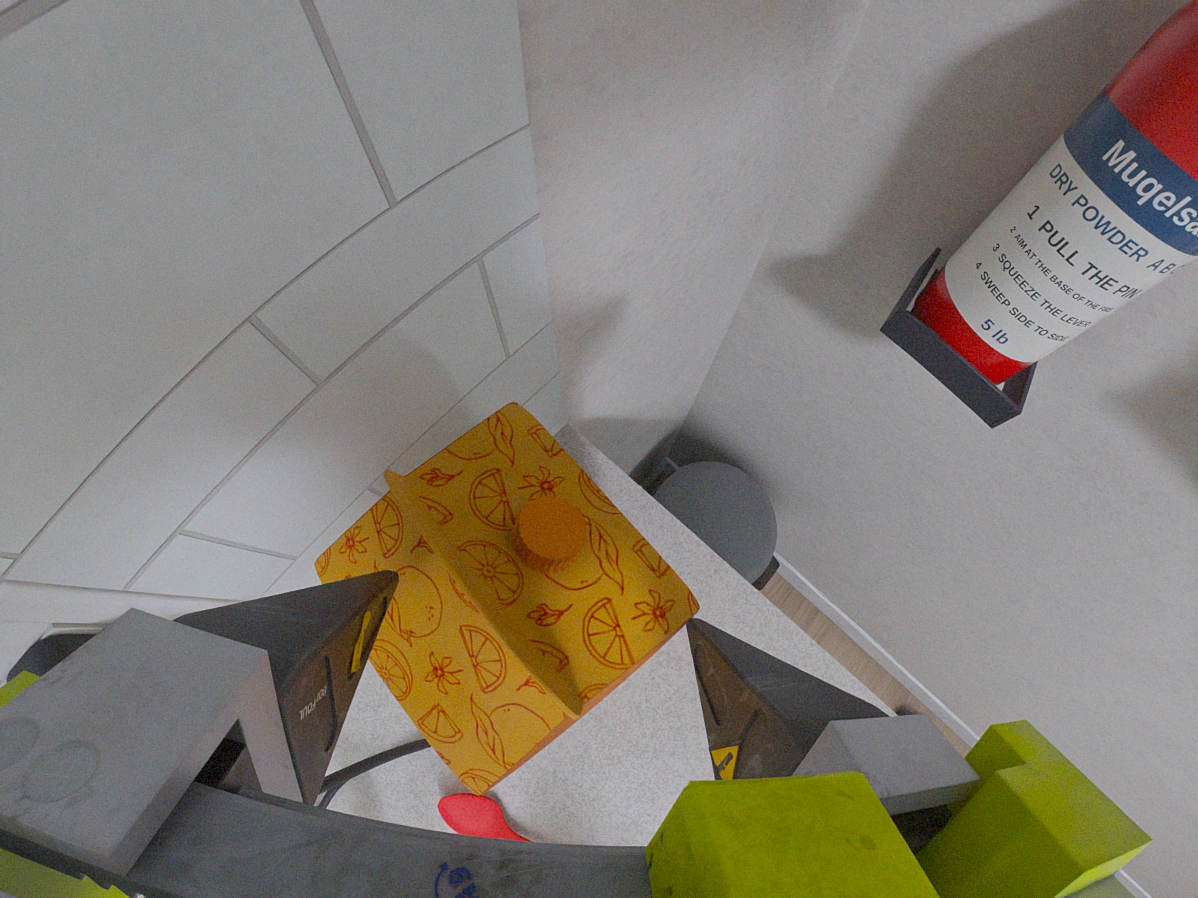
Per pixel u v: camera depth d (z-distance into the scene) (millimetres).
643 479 1166
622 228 227
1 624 78
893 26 228
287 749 52
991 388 267
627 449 690
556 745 276
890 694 1062
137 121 53
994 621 604
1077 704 542
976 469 460
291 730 53
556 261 205
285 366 121
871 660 1100
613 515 132
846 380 544
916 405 477
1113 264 161
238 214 80
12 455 65
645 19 126
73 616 98
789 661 295
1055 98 188
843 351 514
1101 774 591
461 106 104
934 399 449
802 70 235
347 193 99
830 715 70
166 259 73
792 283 499
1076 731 584
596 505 132
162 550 118
